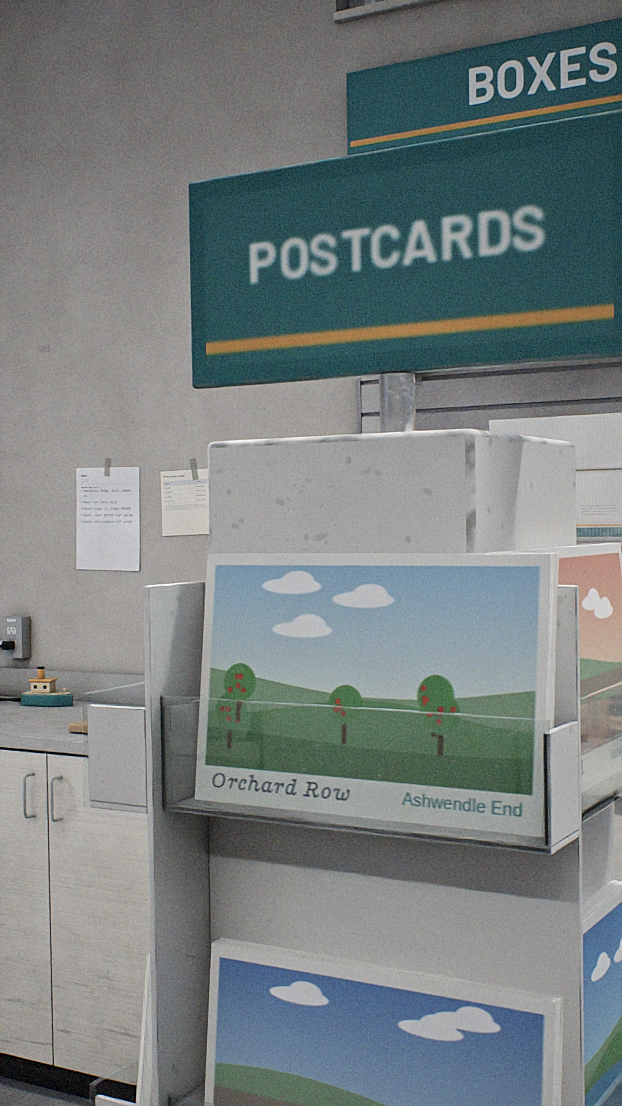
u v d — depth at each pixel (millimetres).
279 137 3344
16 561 3815
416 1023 519
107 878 2993
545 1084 492
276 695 544
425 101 3089
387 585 524
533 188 561
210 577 566
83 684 3685
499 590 501
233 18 3400
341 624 532
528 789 488
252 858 567
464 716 503
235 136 3408
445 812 503
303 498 553
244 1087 554
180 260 3503
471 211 575
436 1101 512
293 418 3348
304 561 544
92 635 3686
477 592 505
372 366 601
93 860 3011
